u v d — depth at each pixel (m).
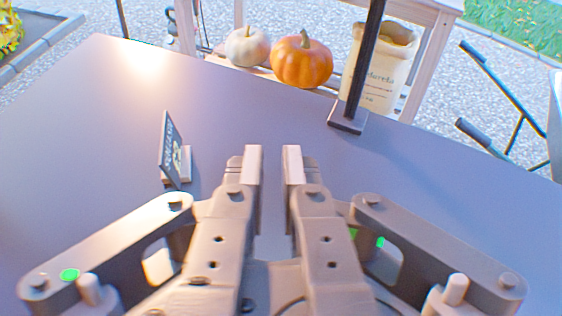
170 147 0.459
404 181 0.507
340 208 0.111
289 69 1.188
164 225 0.094
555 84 1.122
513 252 0.433
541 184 0.519
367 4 0.824
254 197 0.117
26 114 0.550
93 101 0.579
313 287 0.065
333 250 0.077
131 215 0.096
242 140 0.538
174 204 0.102
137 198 0.459
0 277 0.357
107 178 0.476
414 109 0.987
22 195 0.441
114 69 0.641
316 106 0.599
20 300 0.343
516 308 0.067
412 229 0.092
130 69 0.642
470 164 0.537
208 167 0.501
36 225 0.413
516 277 0.070
